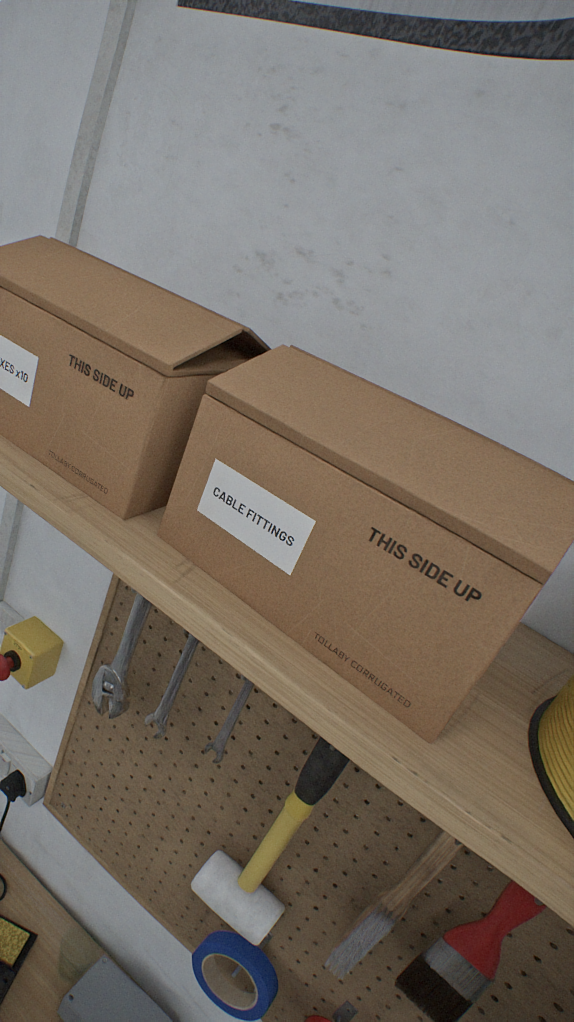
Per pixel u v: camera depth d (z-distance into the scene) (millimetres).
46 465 474
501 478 328
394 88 469
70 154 680
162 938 892
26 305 447
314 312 552
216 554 403
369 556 334
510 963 552
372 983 655
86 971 929
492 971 517
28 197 732
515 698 397
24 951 921
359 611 344
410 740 331
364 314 526
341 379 395
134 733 802
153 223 634
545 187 424
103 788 867
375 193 499
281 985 743
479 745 344
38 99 690
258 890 674
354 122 494
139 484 431
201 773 743
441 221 474
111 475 436
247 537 383
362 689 352
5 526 876
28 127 709
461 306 480
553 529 300
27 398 468
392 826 599
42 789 960
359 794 615
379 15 463
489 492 318
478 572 300
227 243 589
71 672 879
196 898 800
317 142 517
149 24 584
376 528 329
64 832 981
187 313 440
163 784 789
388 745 322
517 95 421
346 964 622
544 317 446
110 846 888
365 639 345
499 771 329
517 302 455
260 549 379
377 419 362
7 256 483
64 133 678
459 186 460
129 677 785
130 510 439
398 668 336
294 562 365
